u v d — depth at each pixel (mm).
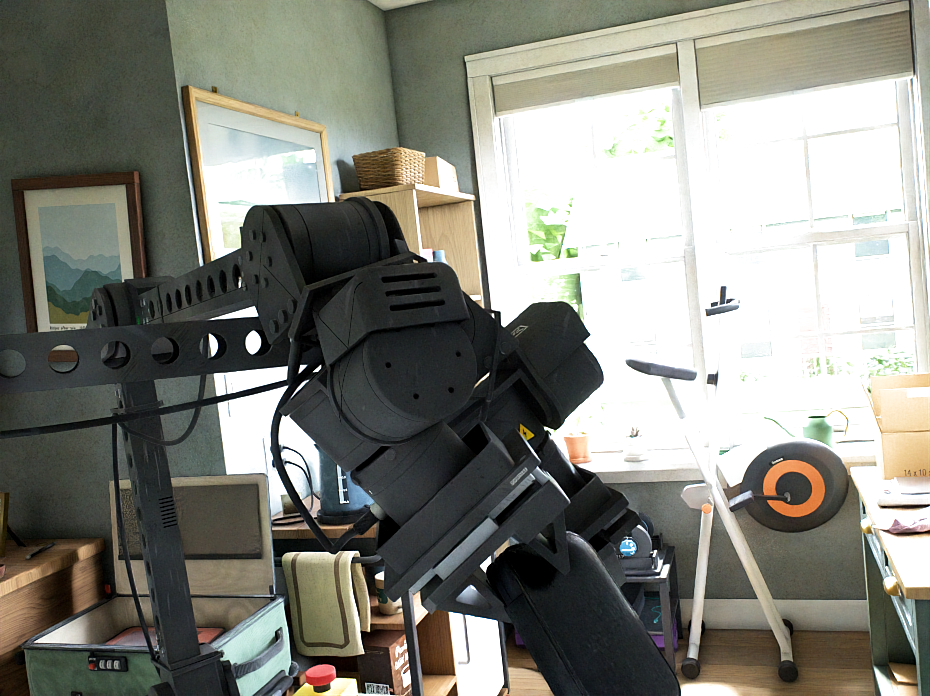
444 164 3431
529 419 610
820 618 3386
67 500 2529
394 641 2403
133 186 2302
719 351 3148
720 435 3183
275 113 2702
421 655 2572
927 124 3105
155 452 889
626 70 3423
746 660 3209
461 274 3655
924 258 3220
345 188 3193
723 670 3151
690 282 3495
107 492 2483
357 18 3416
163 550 881
